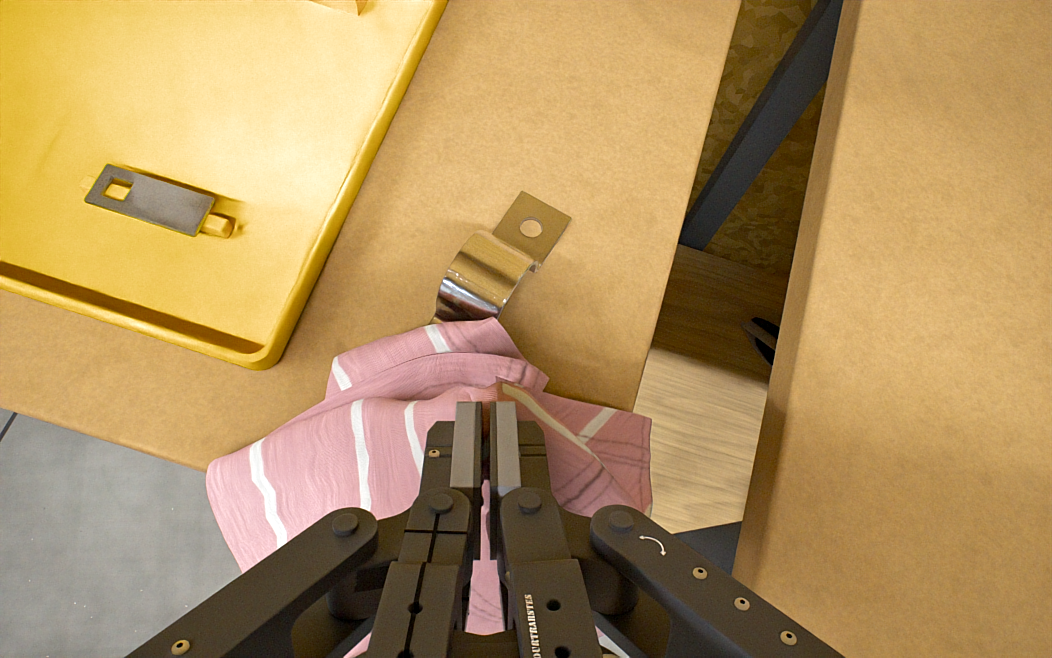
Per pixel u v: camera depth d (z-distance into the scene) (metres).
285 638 0.117
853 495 0.262
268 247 0.271
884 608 0.249
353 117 0.295
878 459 0.268
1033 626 0.252
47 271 0.259
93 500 1.070
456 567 0.118
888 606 0.250
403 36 0.311
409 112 0.302
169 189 0.265
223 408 0.251
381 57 0.306
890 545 0.257
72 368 0.251
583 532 0.140
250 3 0.310
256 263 0.268
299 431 0.231
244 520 0.235
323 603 0.139
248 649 0.110
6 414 1.101
